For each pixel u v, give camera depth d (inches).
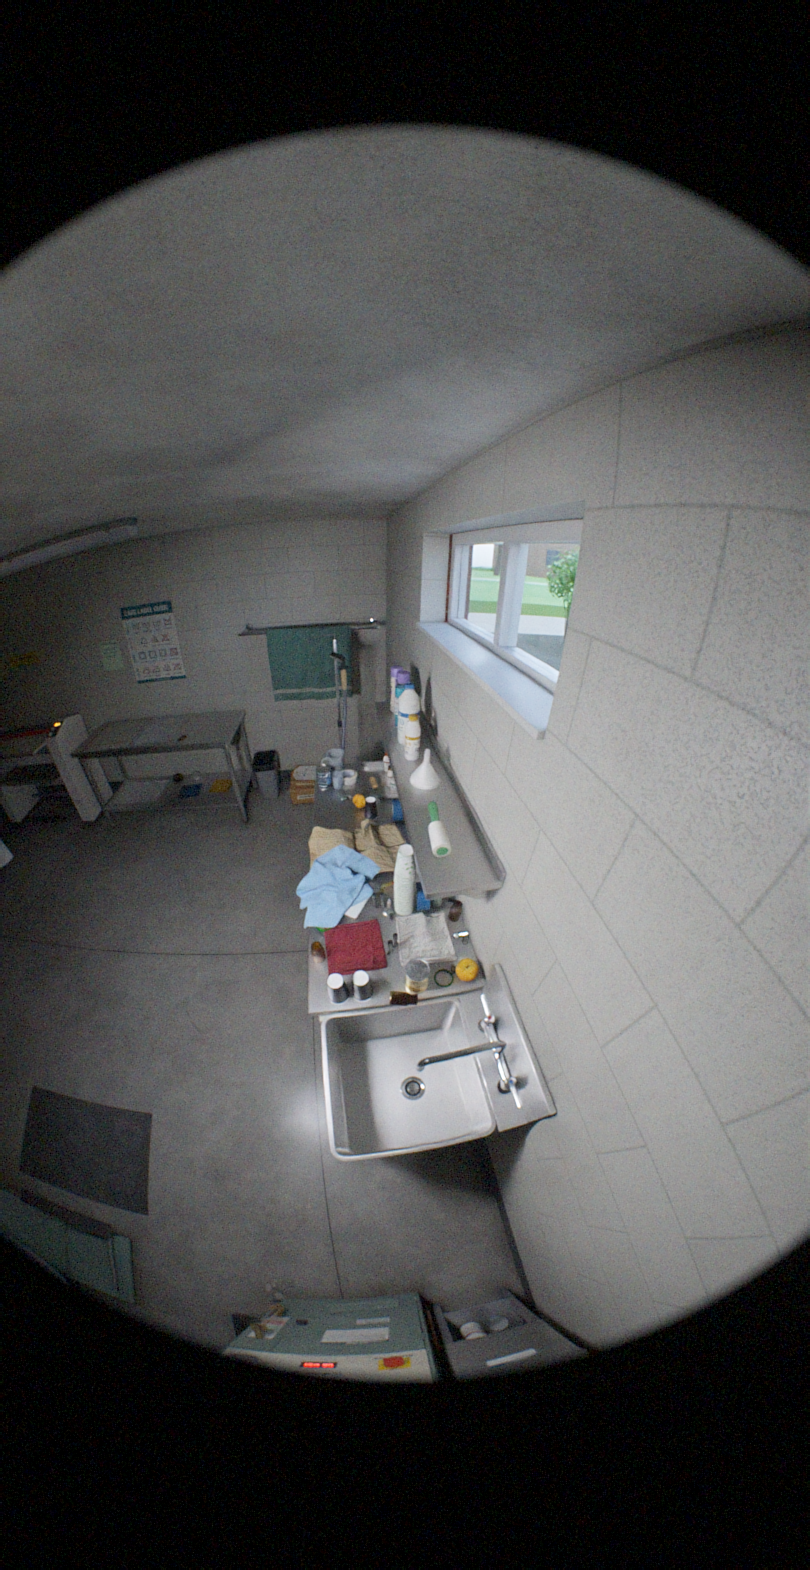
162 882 93.06
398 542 83.27
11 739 91.81
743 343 5.17
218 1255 20.07
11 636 86.99
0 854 51.02
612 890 19.76
